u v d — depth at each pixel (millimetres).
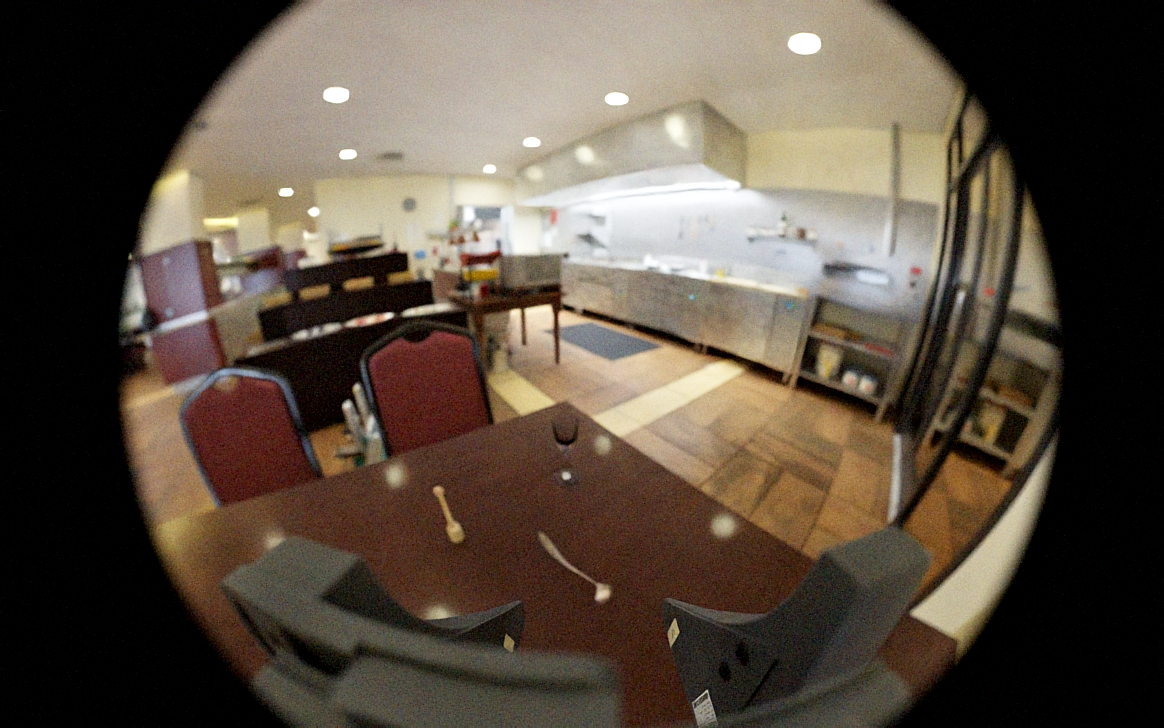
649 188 3956
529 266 2439
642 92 2161
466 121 2691
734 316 2896
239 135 1290
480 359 973
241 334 2682
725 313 2972
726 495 1394
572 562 367
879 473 1382
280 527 318
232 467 468
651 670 227
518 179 5069
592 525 430
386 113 2078
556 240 6325
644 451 1757
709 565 354
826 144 2103
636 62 1664
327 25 706
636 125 2807
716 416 2127
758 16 908
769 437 1854
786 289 2727
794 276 2683
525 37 1338
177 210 1316
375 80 1468
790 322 2434
